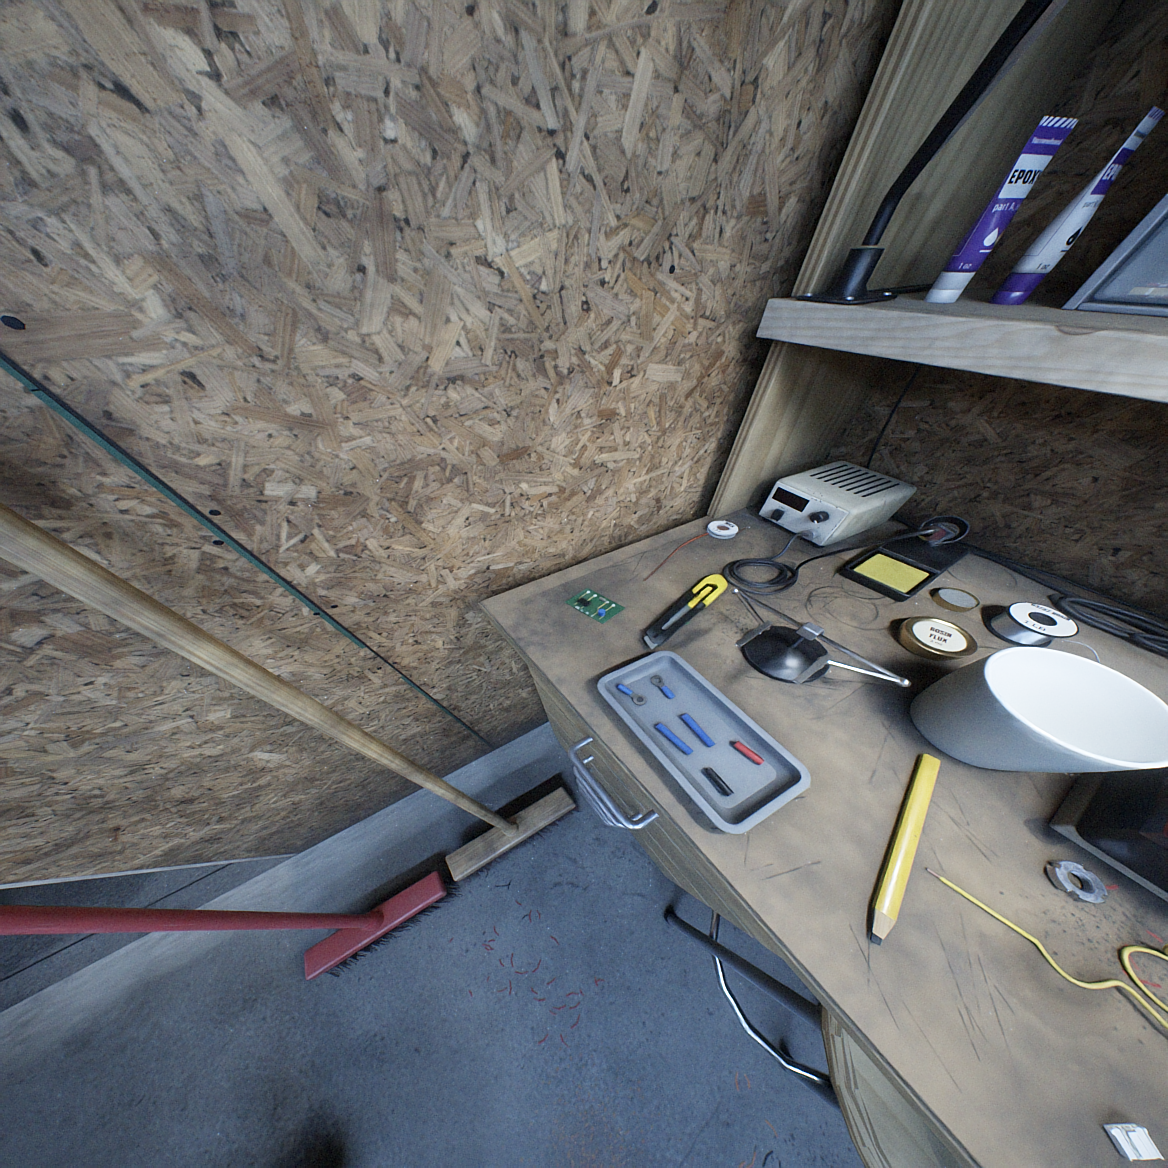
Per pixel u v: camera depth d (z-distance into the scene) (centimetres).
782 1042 71.6
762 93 24.8
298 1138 64.6
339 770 69.8
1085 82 30.4
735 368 42.6
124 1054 71.5
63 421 20.2
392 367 25.9
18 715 31.2
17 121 14.0
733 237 31.1
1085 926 24.3
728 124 25.1
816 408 49.1
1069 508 44.5
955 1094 19.6
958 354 27.0
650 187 25.6
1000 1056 20.5
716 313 35.8
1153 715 25.7
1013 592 46.5
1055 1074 20.0
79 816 44.1
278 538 31.0
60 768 37.5
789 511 52.9
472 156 20.4
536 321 28.4
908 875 25.8
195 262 18.5
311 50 15.9
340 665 47.2
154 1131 65.3
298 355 23.0
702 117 24.1
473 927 84.0
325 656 44.5
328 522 32.1
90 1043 72.5
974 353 26.4
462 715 79.6
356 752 67.7
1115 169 24.1
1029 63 27.6
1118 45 28.7
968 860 26.9
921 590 46.9
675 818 29.0
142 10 13.7
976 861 26.8
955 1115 19.1
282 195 18.3
